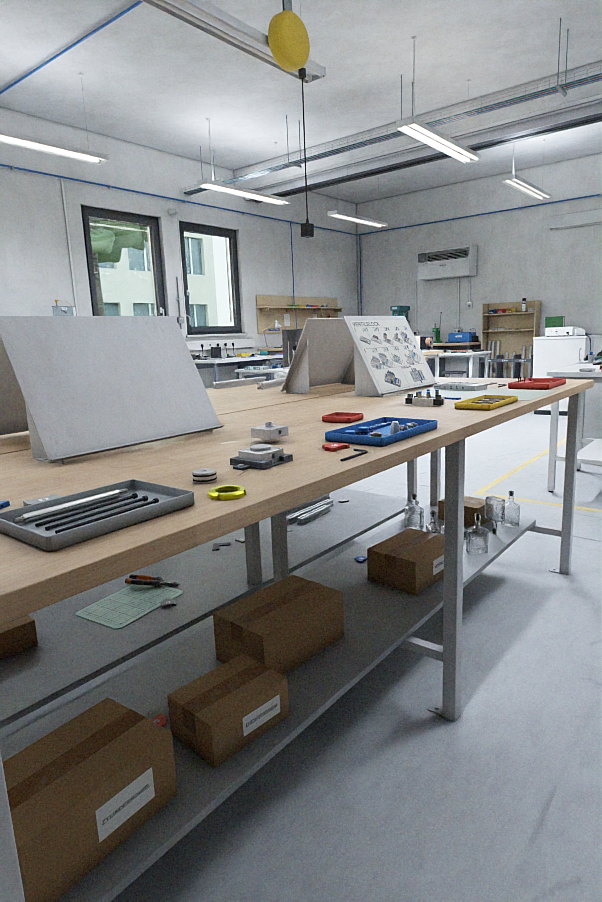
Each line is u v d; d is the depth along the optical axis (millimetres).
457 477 1476
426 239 10517
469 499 2655
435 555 1983
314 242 10393
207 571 2180
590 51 5364
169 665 1560
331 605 1614
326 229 10560
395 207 10785
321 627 1590
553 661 1886
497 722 1606
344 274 11211
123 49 4981
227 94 5988
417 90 6080
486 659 1913
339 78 5718
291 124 6913
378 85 5918
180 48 5003
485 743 1527
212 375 8765
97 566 623
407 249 10785
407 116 6806
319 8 4476
